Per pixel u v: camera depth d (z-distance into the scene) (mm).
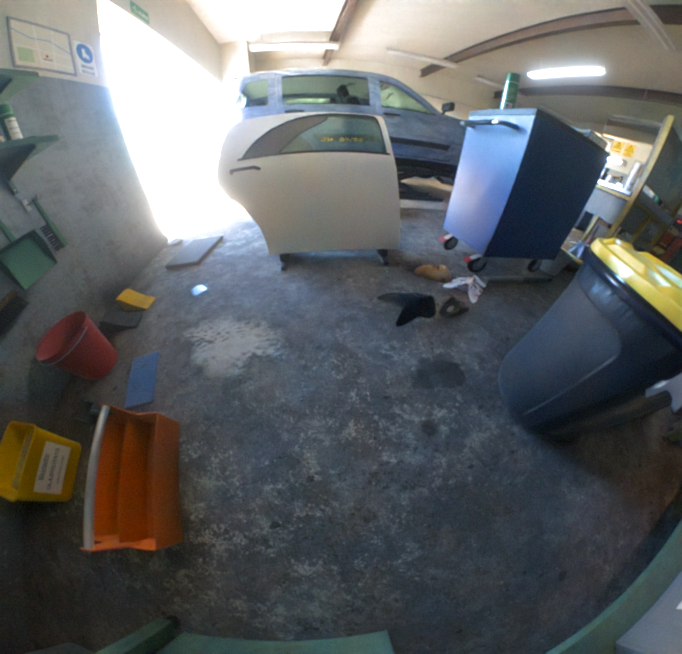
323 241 1116
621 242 298
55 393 502
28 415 350
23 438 273
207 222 1900
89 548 129
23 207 324
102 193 754
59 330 527
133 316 847
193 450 488
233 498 406
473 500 399
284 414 593
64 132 351
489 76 2279
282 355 744
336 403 625
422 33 1288
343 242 1133
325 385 670
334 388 660
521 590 182
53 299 550
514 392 542
